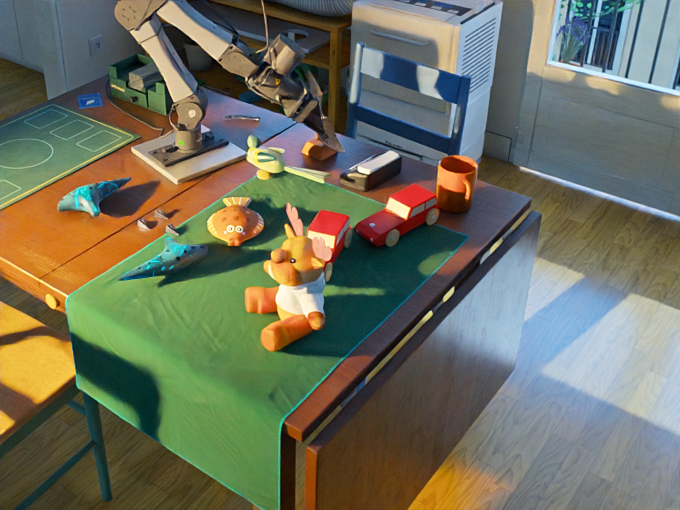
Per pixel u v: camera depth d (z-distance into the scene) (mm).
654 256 2945
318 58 3458
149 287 1618
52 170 2003
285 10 3480
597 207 3218
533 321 2660
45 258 1705
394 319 1529
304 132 2158
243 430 1391
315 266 1422
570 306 2720
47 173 1991
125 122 2220
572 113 3229
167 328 1515
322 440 1327
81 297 1593
